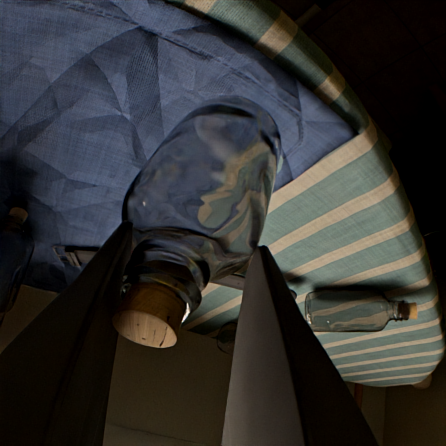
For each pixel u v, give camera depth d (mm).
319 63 71
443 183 495
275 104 96
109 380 86
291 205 169
